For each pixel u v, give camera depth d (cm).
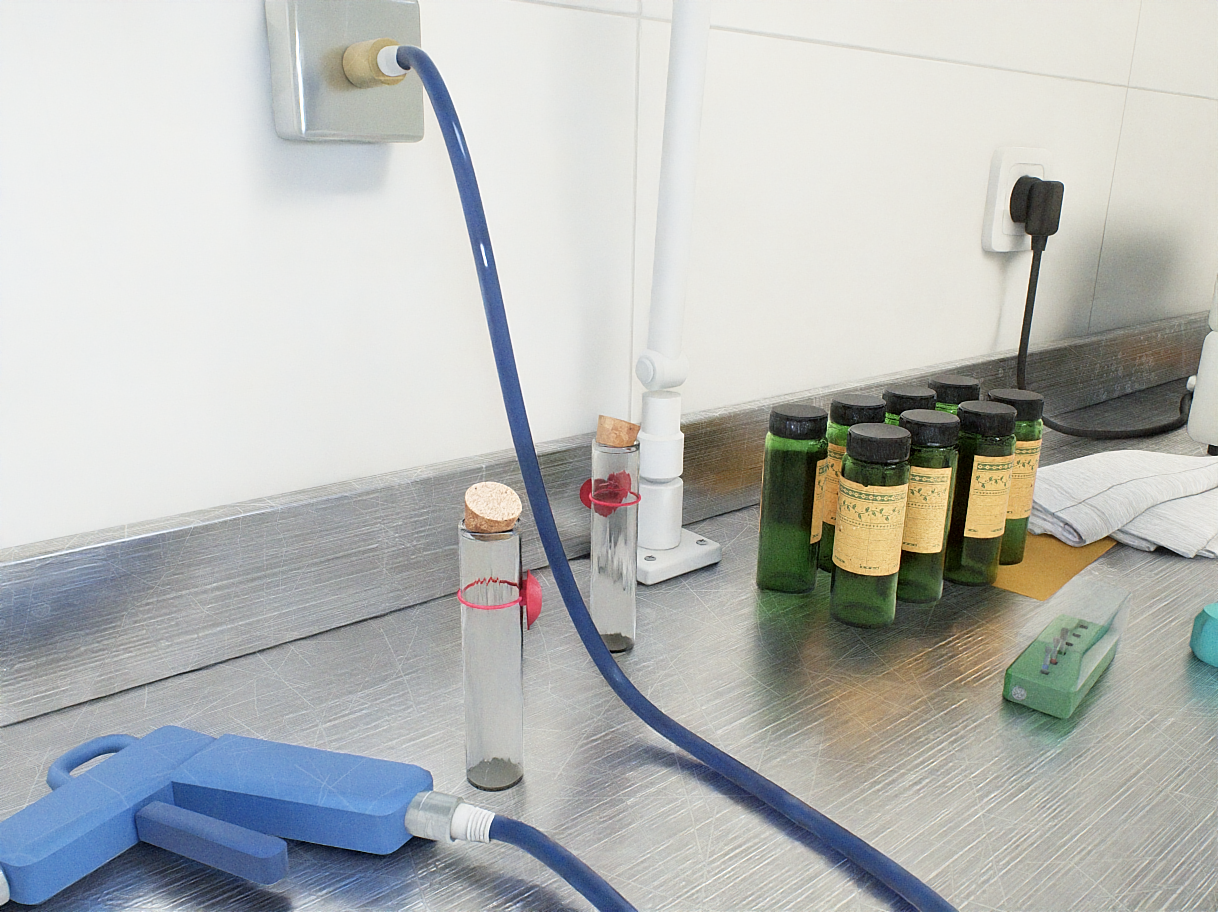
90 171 37.4
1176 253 103.9
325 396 45.7
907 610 49.9
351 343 45.9
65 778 32.9
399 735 38.3
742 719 39.8
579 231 52.9
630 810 34.0
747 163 59.8
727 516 63.0
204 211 40.3
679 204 48.6
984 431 50.4
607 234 54.2
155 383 40.7
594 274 54.2
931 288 75.9
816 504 50.2
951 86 71.3
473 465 49.8
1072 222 87.8
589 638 46.4
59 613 38.6
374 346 46.7
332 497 45.1
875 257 70.3
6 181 35.7
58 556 38.1
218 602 42.7
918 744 38.2
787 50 59.7
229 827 30.1
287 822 31.6
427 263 47.5
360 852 31.7
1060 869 31.5
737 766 36.6
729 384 63.5
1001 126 76.7
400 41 40.7
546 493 53.2
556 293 52.9
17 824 29.5
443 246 47.8
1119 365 96.8
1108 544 59.2
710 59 55.9
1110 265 94.6
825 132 63.7
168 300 40.3
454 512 49.6
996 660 44.9
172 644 41.8
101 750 35.0
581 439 54.8
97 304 38.6
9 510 38.4
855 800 34.8
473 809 31.4
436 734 38.4
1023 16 75.1
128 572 39.9
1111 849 32.5
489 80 47.3
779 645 46.0
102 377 39.4
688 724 39.3
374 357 46.9
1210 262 110.5
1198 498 61.5
